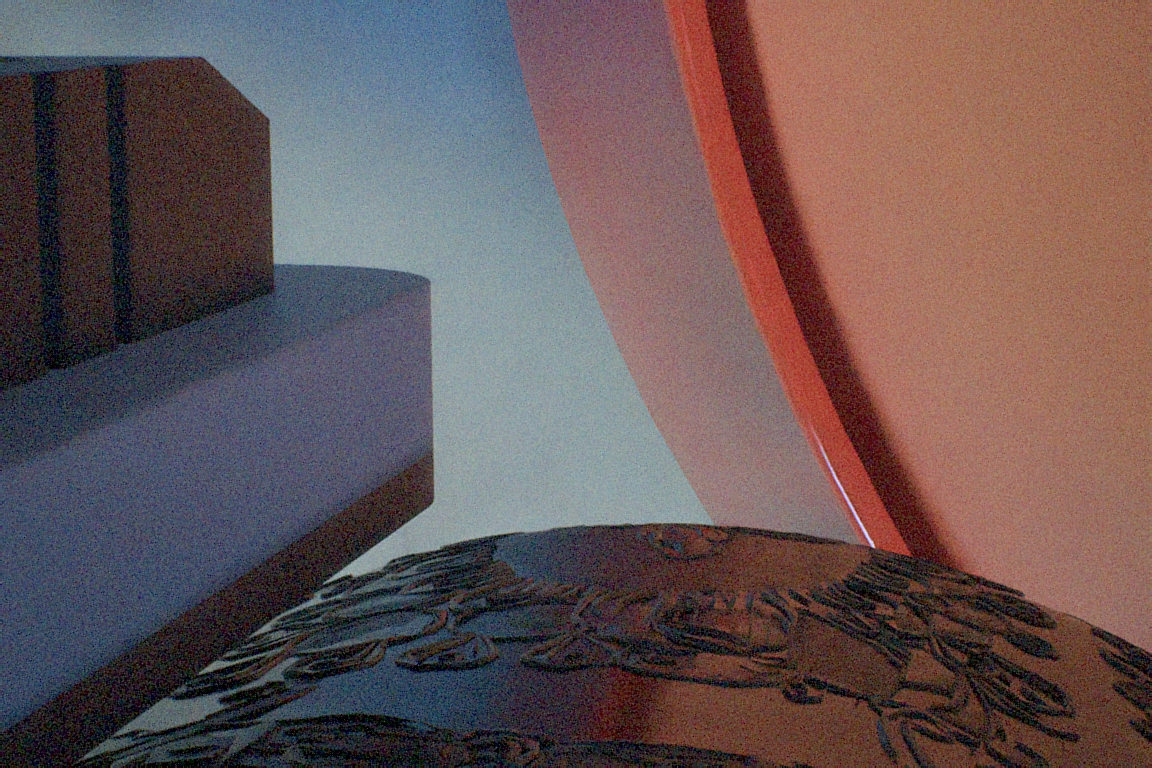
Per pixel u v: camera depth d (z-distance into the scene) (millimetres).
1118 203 145
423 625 81
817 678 75
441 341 225
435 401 224
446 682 72
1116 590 171
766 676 75
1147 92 139
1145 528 161
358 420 70
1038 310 158
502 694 71
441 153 227
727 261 180
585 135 198
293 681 75
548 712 69
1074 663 87
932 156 162
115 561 54
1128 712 83
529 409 227
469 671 74
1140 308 148
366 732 67
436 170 227
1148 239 144
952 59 156
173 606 57
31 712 50
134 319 65
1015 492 174
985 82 153
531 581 87
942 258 166
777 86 178
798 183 180
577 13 192
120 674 54
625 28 183
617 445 230
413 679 73
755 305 178
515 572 89
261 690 74
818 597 86
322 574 67
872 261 175
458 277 226
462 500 224
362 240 224
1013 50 150
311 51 224
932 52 158
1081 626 94
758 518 204
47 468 51
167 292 67
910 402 180
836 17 167
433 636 79
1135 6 138
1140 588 167
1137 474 158
